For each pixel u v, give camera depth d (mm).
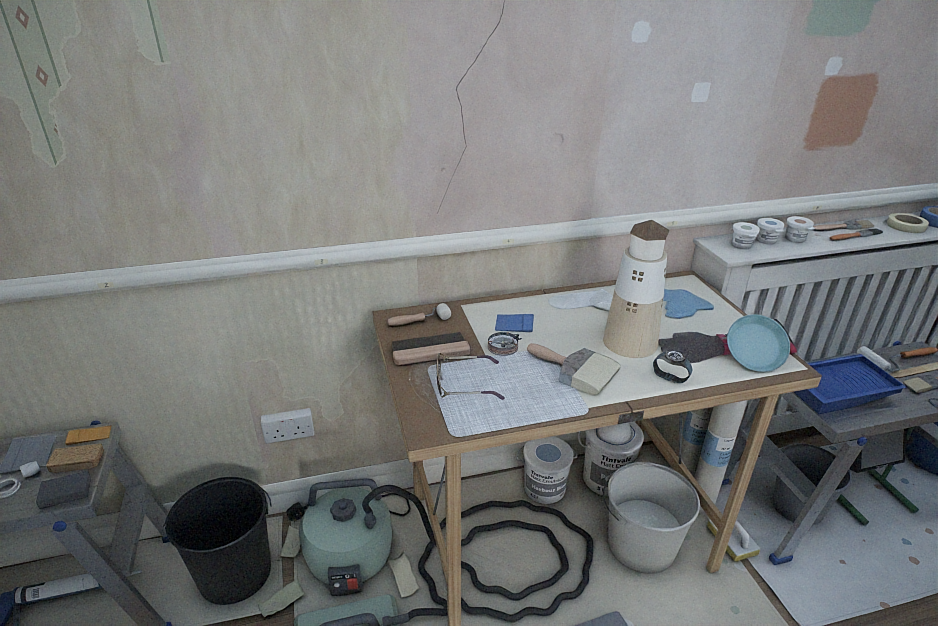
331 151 1515
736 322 1539
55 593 1756
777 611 1764
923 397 1790
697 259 1948
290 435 1881
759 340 1535
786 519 2041
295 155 1498
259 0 1316
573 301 1771
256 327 1705
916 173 2040
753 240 1854
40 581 1827
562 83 1578
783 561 1889
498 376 1470
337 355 1819
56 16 1240
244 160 1473
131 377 1684
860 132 1897
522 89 1559
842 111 1841
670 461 2017
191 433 1826
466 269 1783
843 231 1982
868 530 2006
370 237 1656
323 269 1668
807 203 1965
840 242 1911
